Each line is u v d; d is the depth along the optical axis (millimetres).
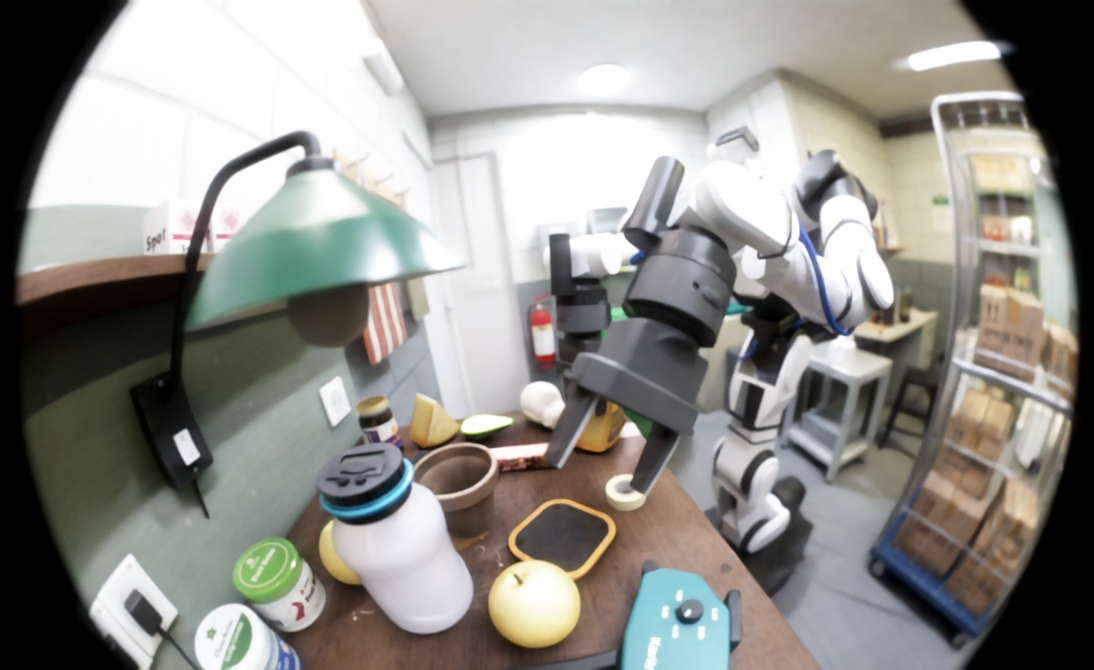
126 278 80
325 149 599
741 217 205
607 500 388
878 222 1193
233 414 286
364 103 808
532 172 2030
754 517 761
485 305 2246
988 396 337
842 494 1004
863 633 353
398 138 1202
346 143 713
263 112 342
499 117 1905
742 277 620
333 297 153
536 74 1479
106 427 82
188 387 214
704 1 766
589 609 233
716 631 152
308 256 99
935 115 226
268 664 96
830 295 246
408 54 1058
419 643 196
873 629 338
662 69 1432
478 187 2053
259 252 92
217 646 74
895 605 351
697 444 1804
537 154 2003
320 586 233
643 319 217
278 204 112
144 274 97
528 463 480
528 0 838
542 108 1889
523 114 1911
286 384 420
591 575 275
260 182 378
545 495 420
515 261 2156
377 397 567
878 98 1008
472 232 2121
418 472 357
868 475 1018
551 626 180
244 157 134
